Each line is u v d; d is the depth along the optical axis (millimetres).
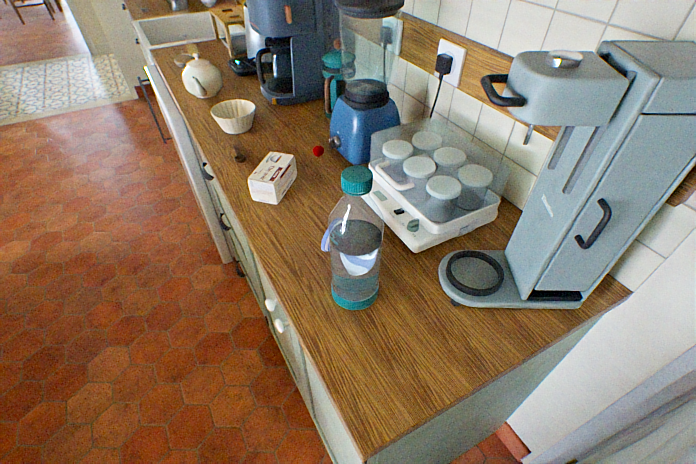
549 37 672
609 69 411
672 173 461
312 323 661
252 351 1592
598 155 461
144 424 1385
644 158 446
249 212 874
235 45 1686
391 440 530
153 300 1782
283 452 1317
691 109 401
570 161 521
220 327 1675
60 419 1399
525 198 851
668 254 627
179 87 1372
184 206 2274
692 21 497
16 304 1769
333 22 1135
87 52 4179
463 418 794
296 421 1390
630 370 784
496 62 751
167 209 2255
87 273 1902
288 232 826
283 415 1405
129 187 2412
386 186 851
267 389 1476
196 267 1927
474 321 662
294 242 804
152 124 3001
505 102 422
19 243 2057
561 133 545
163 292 1815
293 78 1190
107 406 1432
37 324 1691
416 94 1061
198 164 1467
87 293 1813
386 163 802
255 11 1068
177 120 1319
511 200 890
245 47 1667
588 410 930
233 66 1456
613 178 469
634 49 435
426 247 766
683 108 400
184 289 1827
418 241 750
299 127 1158
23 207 2275
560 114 423
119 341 1628
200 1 2249
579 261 586
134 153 2698
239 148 1073
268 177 864
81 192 2377
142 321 1699
